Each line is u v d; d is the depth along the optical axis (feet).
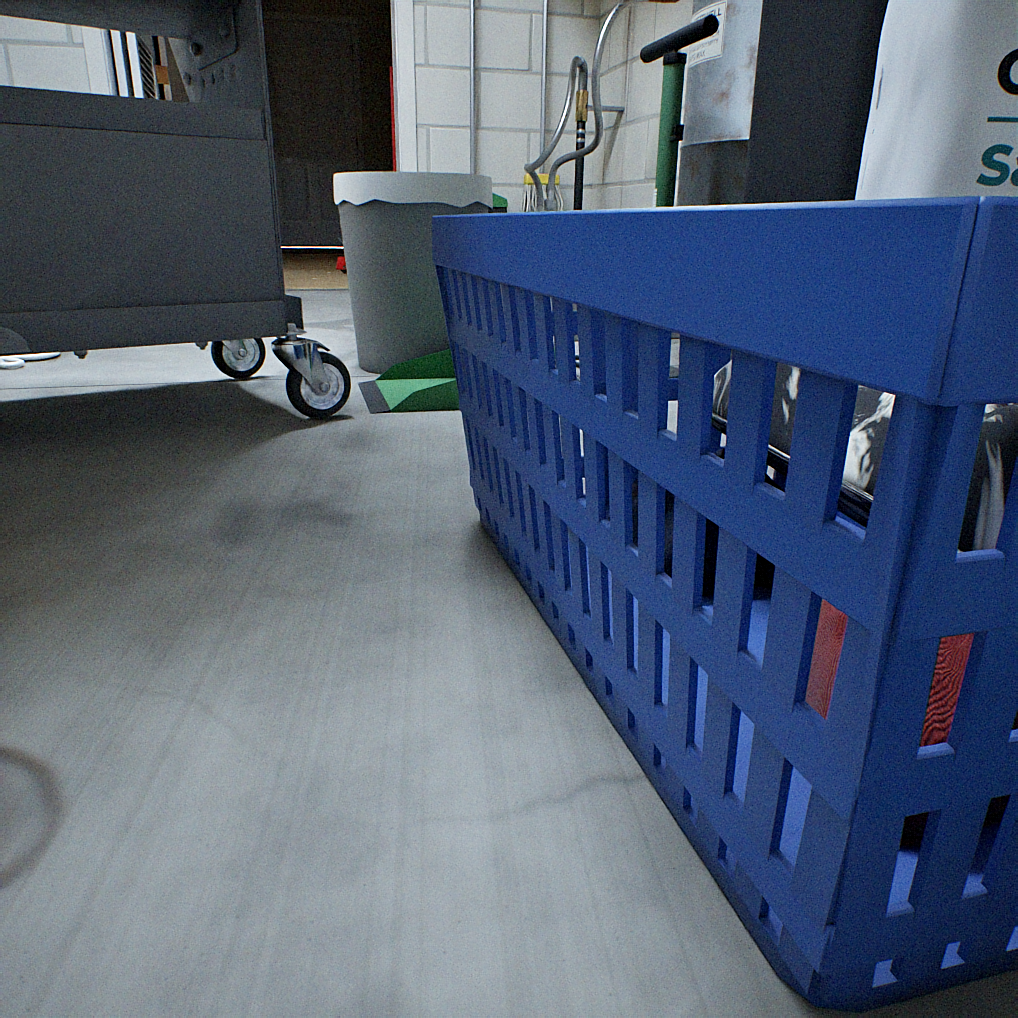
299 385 3.502
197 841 1.160
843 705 0.717
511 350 1.643
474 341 1.974
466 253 1.813
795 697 0.799
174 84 14.582
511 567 2.058
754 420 0.775
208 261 3.122
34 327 2.827
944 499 0.564
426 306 4.504
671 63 4.302
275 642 1.710
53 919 1.029
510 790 1.272
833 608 1.416
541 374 1.460
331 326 6.858
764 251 0.687
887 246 0.547
